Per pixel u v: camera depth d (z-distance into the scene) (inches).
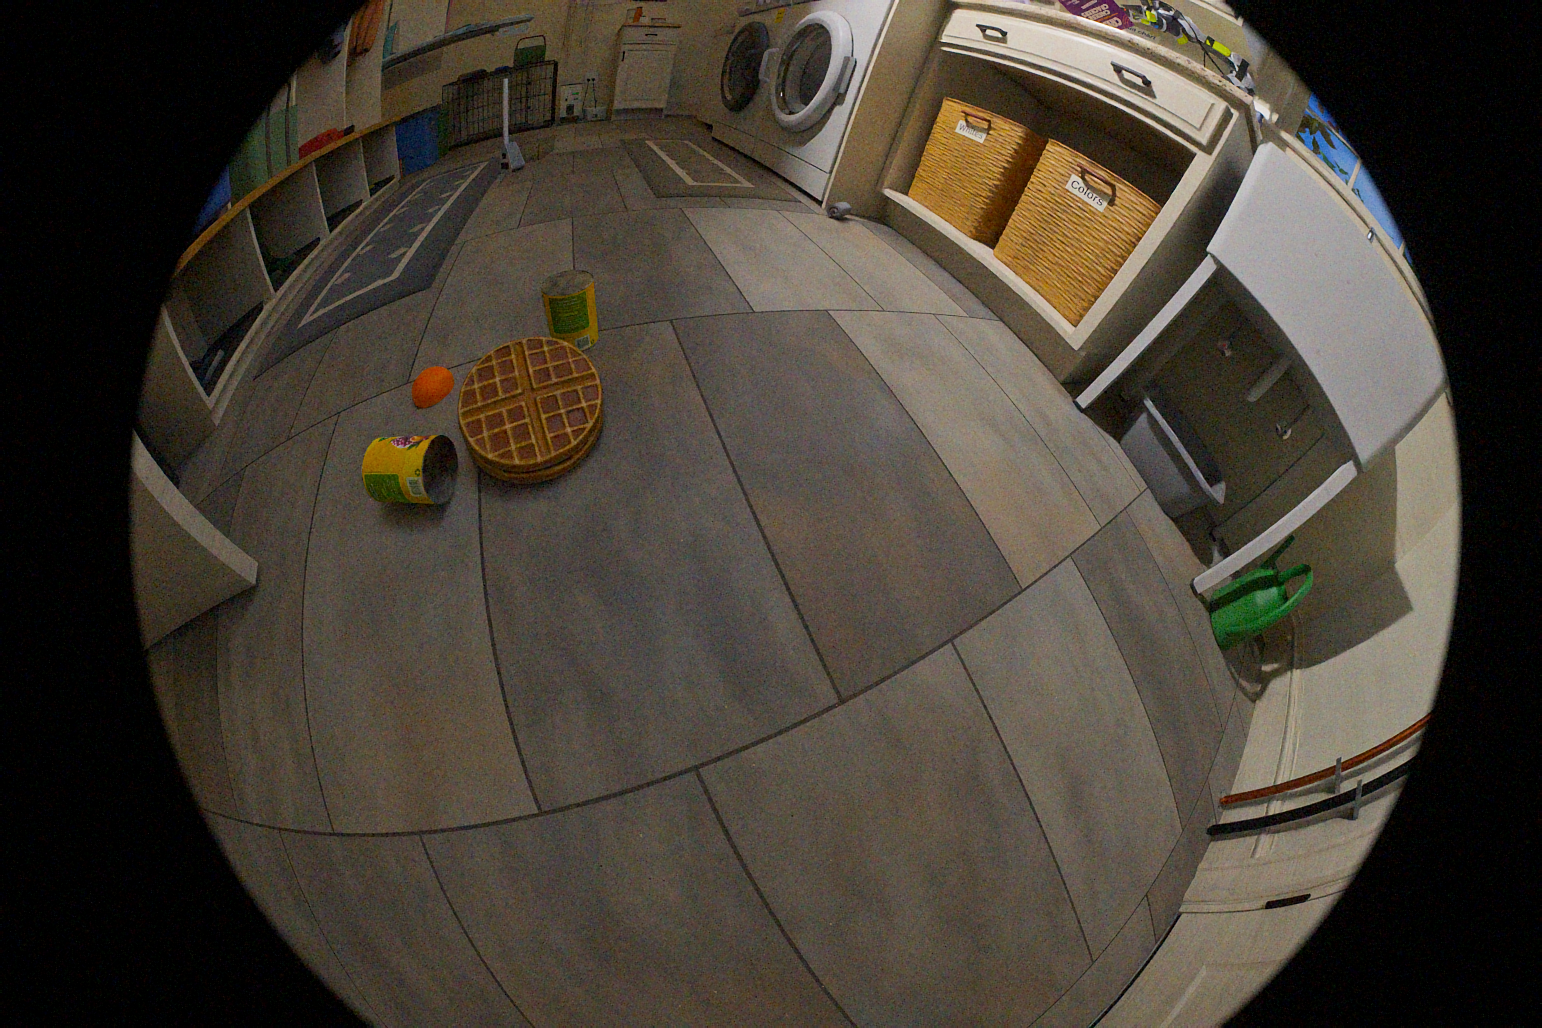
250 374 10.20
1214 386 29.25
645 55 58.68
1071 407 31.32
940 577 17.73
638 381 19.36
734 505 17.01
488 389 13.52
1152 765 14.59
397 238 23.17
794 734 12.81
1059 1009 5.59
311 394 12.68
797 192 45.64
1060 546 21.09
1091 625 18.66
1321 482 17.06
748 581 15.42
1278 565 24.11
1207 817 12.66
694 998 6.35
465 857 7.00
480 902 6.18
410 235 23.70
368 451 10.29
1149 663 18.40
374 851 5.07
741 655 13.87
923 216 37.51
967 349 30.32
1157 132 14.06
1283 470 22.35
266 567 7.59
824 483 18.82
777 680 13.71
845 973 7.88
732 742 12.18
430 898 5.23
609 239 27.38
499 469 13.68
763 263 29.56
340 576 9.84
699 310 23.84
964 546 19.05
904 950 8.65
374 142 21.31
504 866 7.44
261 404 10.26
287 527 9.12
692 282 25.60
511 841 8.08
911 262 38.86
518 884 7.25
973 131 28.09
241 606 5.70
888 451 21.05
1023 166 27.51
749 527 16.65
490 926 5.72
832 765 12.49
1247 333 22.56
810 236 35.69
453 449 13.38
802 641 14.70
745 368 21.73
